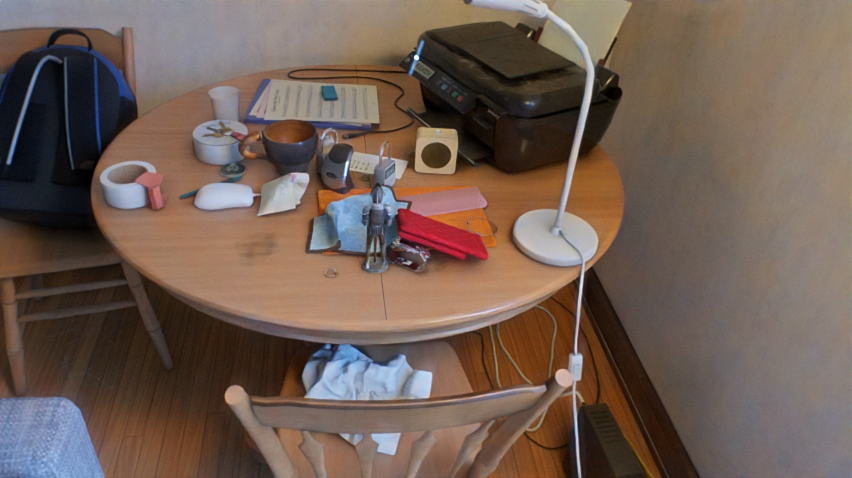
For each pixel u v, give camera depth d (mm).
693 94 1633
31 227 1739
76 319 2100
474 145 1574
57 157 1623
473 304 1176
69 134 1597
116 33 1875
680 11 1683
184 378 1940
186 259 1226
